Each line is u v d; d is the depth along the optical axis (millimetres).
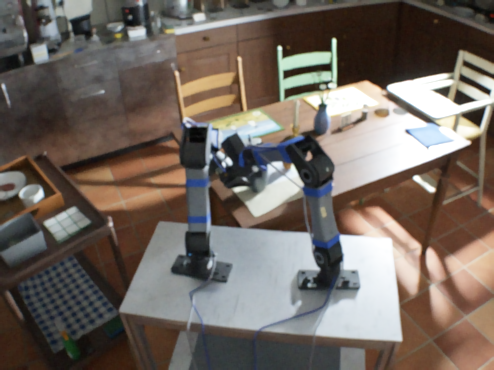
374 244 1454
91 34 3079
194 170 1252
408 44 3926
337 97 2373
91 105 3000
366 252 1426
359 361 1744
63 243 1543
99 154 3225
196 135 1274
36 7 2795
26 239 1431
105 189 3031
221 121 2188
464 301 2131
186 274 1372
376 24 3834
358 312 1232
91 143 3149
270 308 1260
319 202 1180
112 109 3091
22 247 1433
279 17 3368
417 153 1912
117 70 2976
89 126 3074
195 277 1366
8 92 2669
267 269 1385
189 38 3130
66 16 3152
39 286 2130
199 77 3337
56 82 2796
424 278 2280
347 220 2692
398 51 4078
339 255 1270
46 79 2752
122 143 3269
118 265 1709
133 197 2949
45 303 2045
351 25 3717
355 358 1757
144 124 3273
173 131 2135
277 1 3365
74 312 2006
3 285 1308
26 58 2758
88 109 3005
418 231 2581
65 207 1713
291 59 2561
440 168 2092
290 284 1331
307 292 1303
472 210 2712
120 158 3350
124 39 2912
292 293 1302
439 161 2008
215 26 3143
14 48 2602
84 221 1631
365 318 1213
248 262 1412
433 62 3717
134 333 1318
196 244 1310
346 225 2656
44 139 2958
